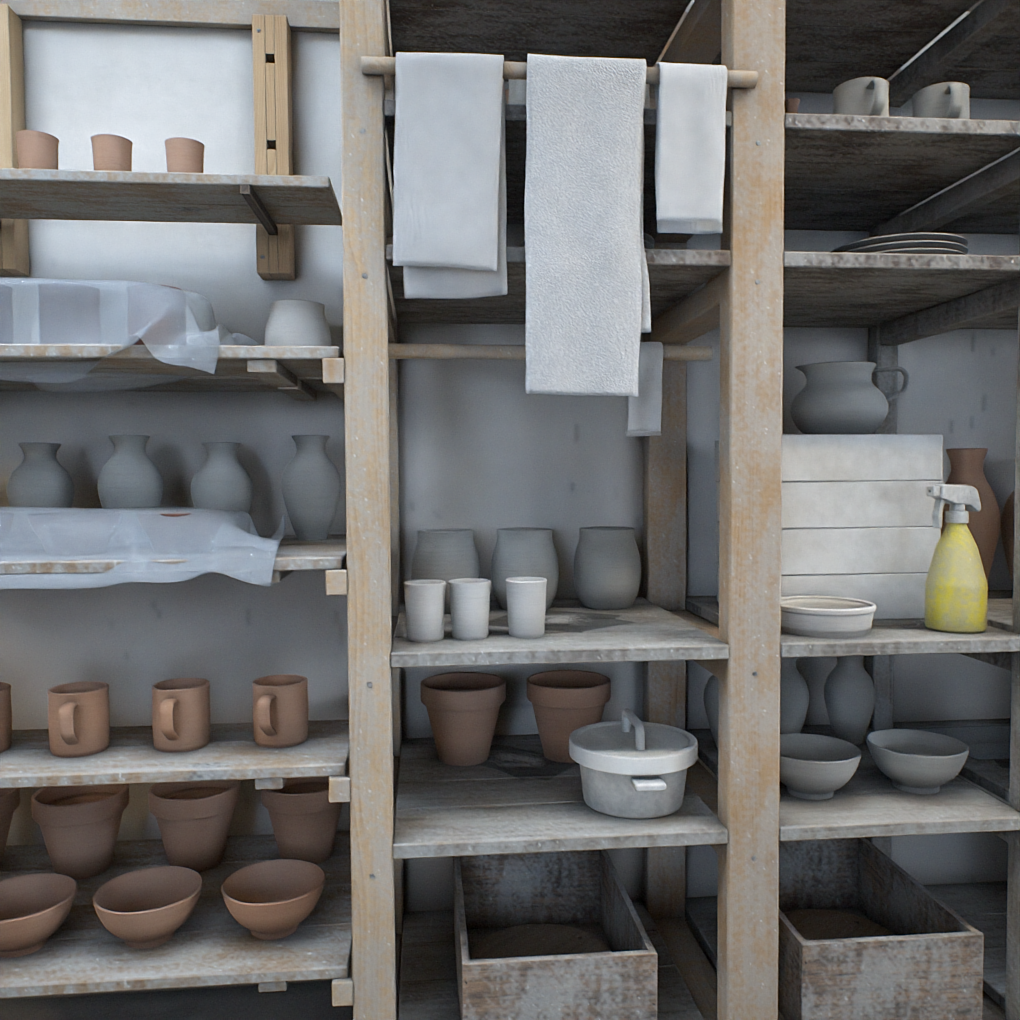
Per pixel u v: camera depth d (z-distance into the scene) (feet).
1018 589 4.598
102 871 5.292
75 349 4.033
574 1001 4.452
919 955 4.617
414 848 4.244
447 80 4.026
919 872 6.354
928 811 4.609
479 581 4.657
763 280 4.287
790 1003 4.713
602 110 4.081
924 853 6.352
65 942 4.505
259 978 4.233
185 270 5.704
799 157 4.666
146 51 5.625
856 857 5.914
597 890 5.755
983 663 6.333
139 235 5.668
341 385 4.230
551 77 4.049
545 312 4.091
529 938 5.338
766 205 4.273
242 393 5.770
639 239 4.134
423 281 4.122
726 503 4.366
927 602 4.734
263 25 5.484
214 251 5.716
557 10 4.938
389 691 4.203
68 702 4.315
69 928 4.645
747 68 4.236
